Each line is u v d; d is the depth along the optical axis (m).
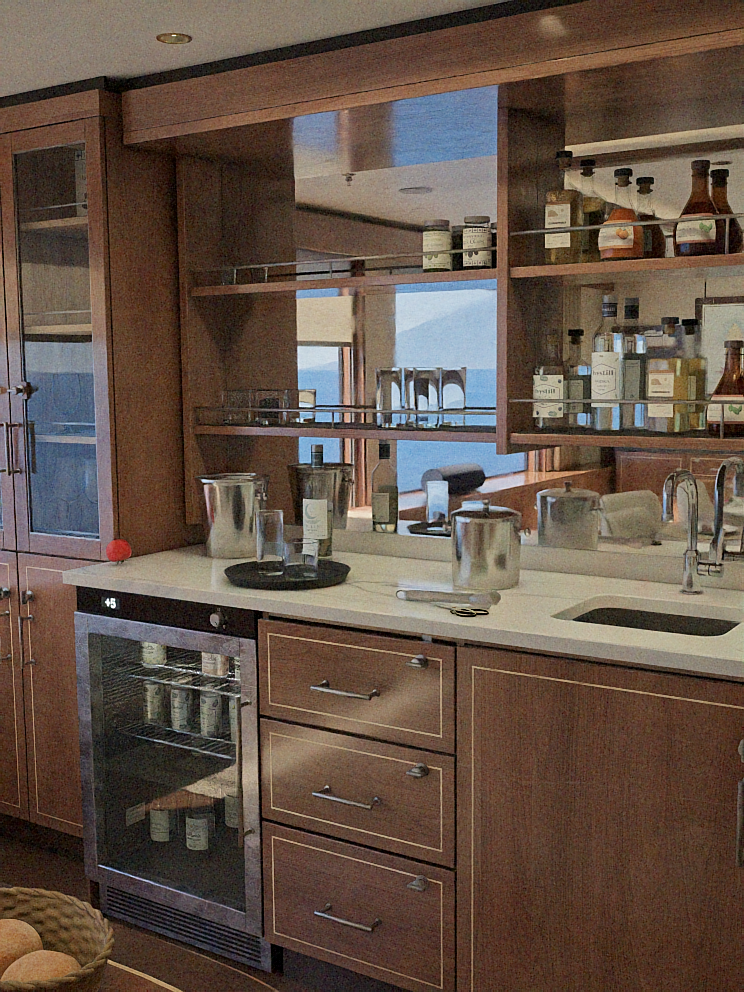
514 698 2.181
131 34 2.520
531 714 2.165
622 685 2.057
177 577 2.721
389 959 2.412
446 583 2.612
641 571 2.620
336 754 2.433
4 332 3.145
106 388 2.950
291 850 2.531
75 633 2.847
